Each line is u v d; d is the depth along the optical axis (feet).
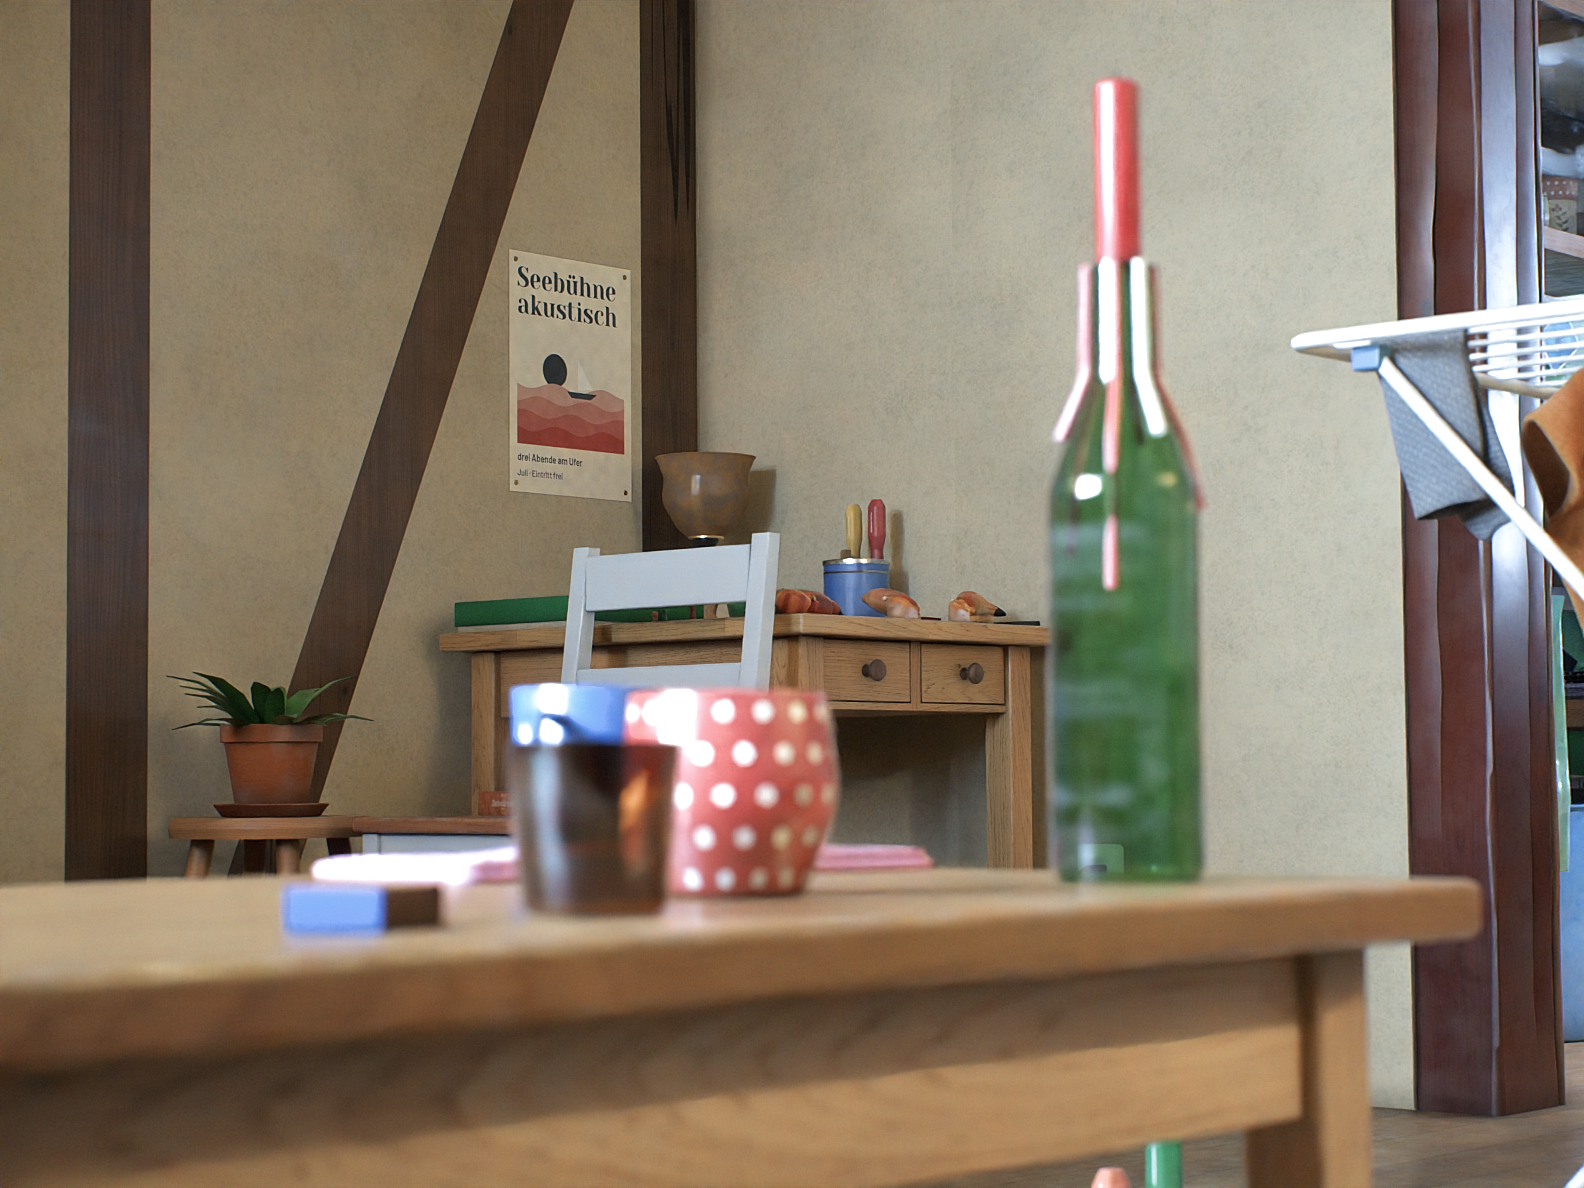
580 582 14.941
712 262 17.866
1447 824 14.415
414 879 4.858
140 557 14.772
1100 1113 4.147
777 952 3.415
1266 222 15.245
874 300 16.995
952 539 16.540
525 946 3.125
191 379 15.064
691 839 4.048
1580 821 18.052
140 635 14.750
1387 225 14.770
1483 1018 14.245
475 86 16.631
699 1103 3.542
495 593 16.562
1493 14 14.620
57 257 14.496
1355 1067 4.596
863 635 14.633
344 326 15.834
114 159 14.769
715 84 17.910
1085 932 3.865
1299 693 14.998
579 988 3.176
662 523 17.589
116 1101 2.923
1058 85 16.176
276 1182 3.065
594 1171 3.406
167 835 14.821
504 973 3.095
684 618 16.014
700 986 3.316
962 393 16.535
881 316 16.955
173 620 14.910
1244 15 15.388
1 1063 2.642
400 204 16.172
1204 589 15.406
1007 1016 3.999
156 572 14.846
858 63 17.150
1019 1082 4.011
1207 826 15.334
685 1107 3.524
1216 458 15.390
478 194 16.605
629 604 14.700
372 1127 3.164
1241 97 15.379
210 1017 2.811
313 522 15.612
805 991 3.452
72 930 3.389
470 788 16.353
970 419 16.489
